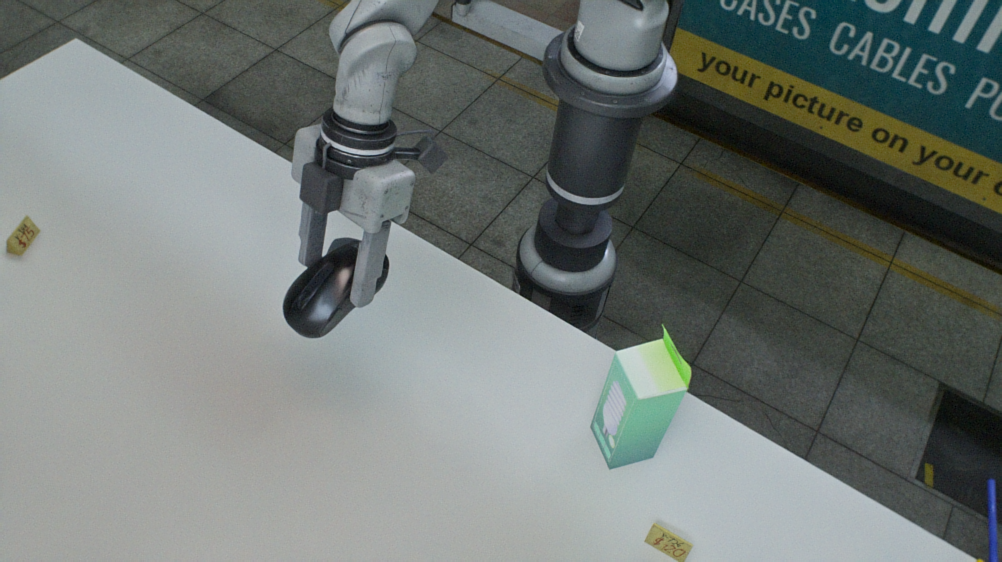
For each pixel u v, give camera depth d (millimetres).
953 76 2000
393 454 966
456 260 1159
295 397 1003
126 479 920
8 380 985
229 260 1127
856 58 2104
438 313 1099
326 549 889
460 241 2124
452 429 992
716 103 2414
